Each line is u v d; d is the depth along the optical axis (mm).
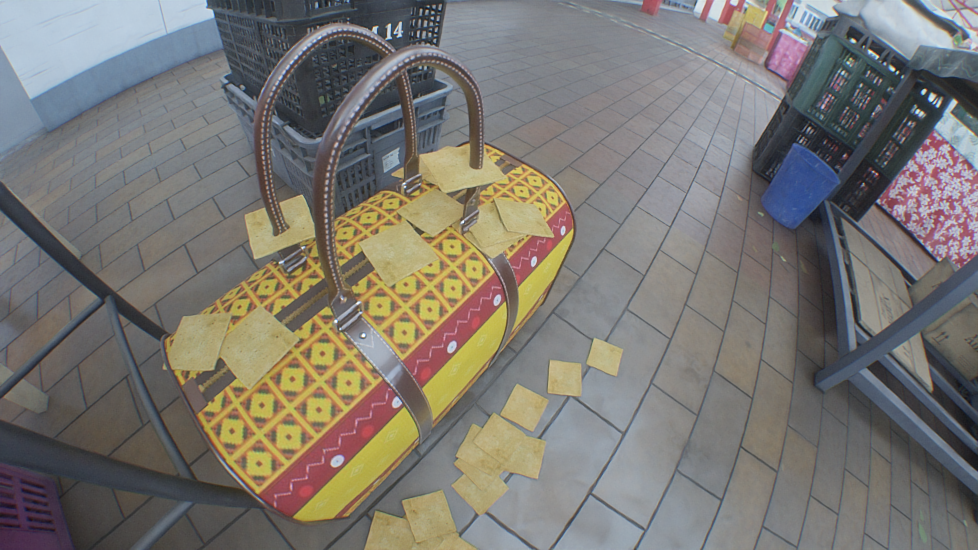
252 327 272
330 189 186
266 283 311
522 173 483
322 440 246
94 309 281
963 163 932
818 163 977
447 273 356
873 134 781
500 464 473
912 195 1296
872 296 669
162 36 1256
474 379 521
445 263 361
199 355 241
